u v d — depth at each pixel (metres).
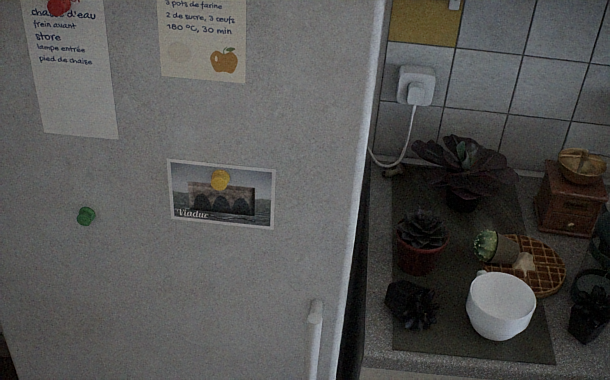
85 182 0.959
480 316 1.192
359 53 0.802
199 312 1.099
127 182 0.952
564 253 1.444
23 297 1.122
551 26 1.435
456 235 1.467
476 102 1.564
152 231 1.003
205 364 1.179
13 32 0.825
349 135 0.872
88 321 1.141
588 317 1.212
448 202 1.538
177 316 1.110
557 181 1.453
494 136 1.614
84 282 1.084
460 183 1.426
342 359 2.165
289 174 0.917
